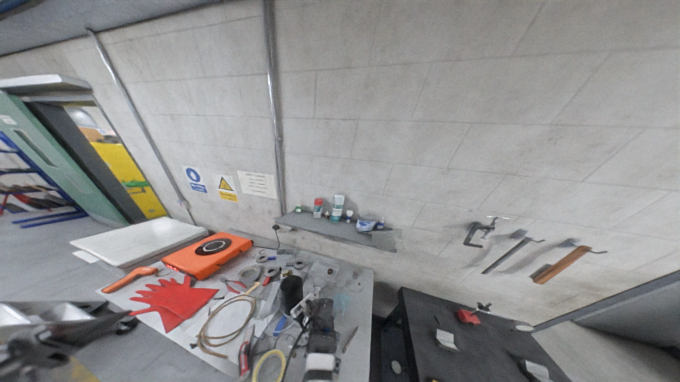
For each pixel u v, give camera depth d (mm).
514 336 623
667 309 1057
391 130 517
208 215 1230
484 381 481
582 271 550
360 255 889
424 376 479
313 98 543
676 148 352
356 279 839
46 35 752
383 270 892
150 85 747
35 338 241
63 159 1395
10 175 2307
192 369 853
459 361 525
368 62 447
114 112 943
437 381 463
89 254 867
